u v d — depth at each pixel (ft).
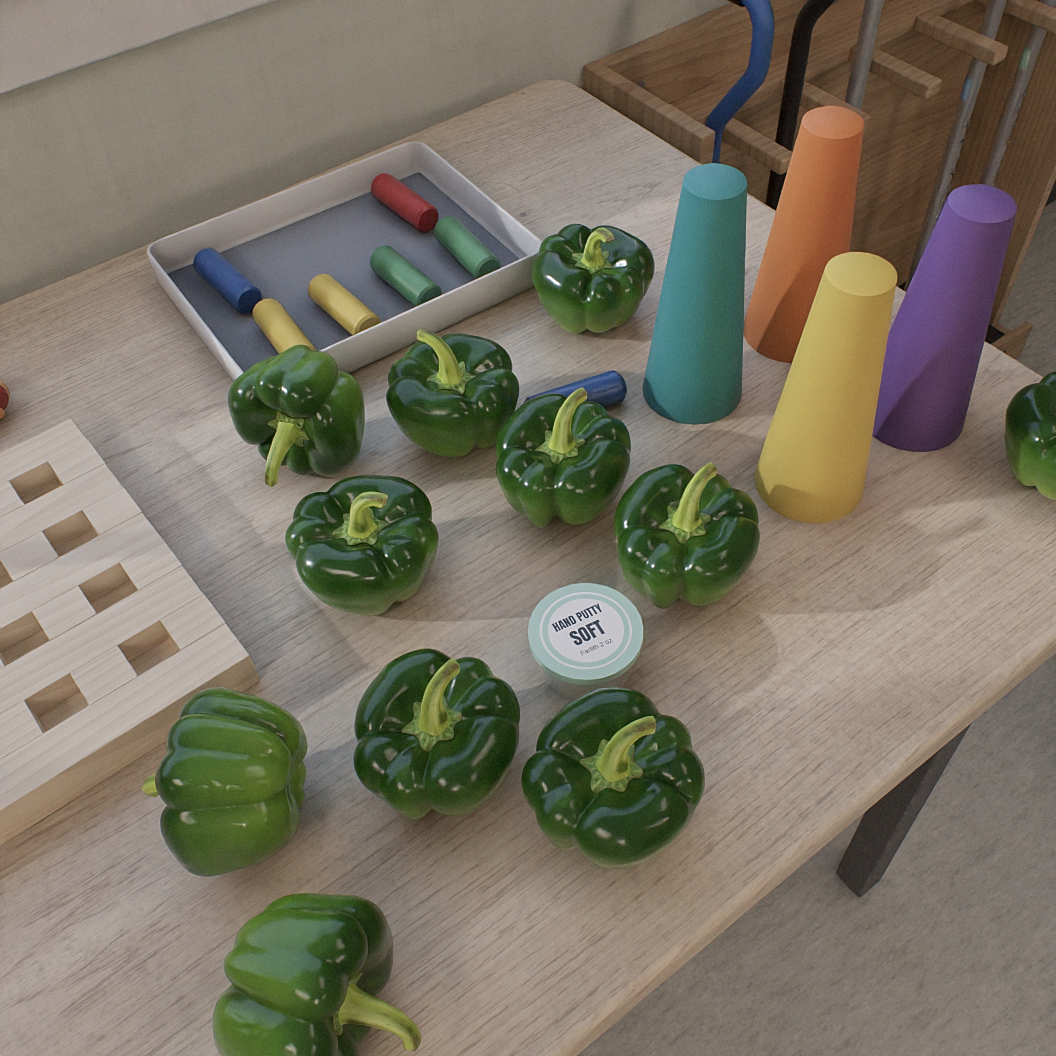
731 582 2.065
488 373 2.402
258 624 2.222
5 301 3.141
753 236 3.008
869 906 4.202
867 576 2.243
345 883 1.865
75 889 1.877
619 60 3.933
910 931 4.136
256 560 2.331
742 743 2.008
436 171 3.175
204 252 2.889
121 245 3.254
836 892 4.241
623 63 3.949
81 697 2.088
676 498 2.163
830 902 4.217
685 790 1.767
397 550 2.084
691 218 2.181
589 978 1.749
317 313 2.832
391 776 1.780
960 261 2.115
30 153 2.926
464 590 2.258
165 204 3.258
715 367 2.431
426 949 1.788
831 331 2.000
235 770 1.693
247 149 3.312
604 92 3.891
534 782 1.765
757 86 3.616
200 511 2.428
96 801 1.982
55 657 2.072
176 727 1.722
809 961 4.078
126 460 2.539
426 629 2.199
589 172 3.243
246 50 3.116
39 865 1.908
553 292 2.629
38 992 1.769
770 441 2.300
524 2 3.603
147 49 2.944
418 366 2.436
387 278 2.844
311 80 3.300
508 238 2.984
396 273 2.815
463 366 2.449
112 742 1.954
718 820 1.913
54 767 1.921
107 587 2.237
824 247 2.437
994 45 4.410
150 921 1.836
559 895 1.837
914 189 5.821
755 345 2.697
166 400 2.667
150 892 1.868
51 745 1.950
